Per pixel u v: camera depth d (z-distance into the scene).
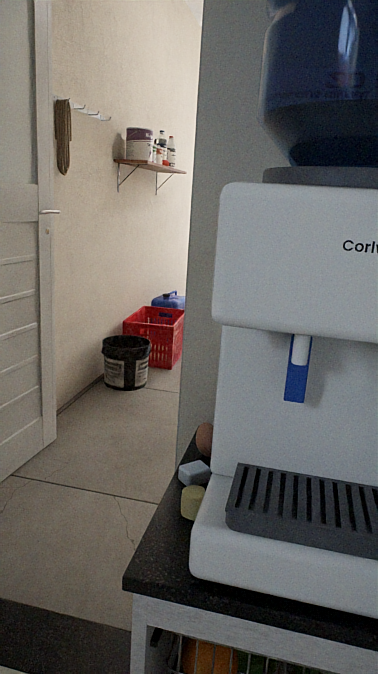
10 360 1.914
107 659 1.247
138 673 0.581
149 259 3.925
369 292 0.426
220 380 0.571
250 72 0.755
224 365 0.564
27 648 1.263
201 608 0.522
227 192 0.435
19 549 1.609
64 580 1.493
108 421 2.556
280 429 0.568
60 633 1.312
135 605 0.557
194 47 4.472
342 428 0.550
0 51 1.635
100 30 2.605
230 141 0.787
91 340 2.987
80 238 2.672
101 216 2.909
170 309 3.835
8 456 1.974
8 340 1.885
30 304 1.990
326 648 0.512
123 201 3.224
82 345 2.868
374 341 0.440
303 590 0.493
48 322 2.117
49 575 1.509
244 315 0.457
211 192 0.814
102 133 2.784
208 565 0.512
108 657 1.253
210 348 0.882
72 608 1.395
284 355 0.545
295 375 0.519
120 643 1.294
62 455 2.198
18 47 1.716
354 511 0.506
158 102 3.673
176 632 0.596
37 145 1.874
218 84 0.770
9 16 1.653
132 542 1.676
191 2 4.028
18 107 1.759
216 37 0.754
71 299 2.656
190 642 0.655
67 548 1.628
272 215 0.429
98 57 2.620
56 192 2.360
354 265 0.424
